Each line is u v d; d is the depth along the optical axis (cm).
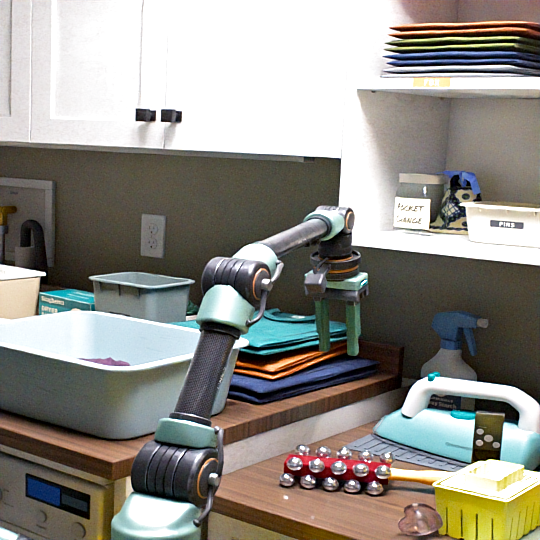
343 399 169.9
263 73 165.0
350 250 142.7
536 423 151.0
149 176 227.6
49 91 195.4
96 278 189.8
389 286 192.7
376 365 185.2
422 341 189.6
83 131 190.8
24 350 142.3
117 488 133.5
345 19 155.2
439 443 156.9
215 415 152.6
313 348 173.4
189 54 173.0
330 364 175.9
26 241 249.2
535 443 149.4
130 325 168.1
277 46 162.8
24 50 198.5
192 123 174.3
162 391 140.8
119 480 133.1
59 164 245.2
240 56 167.5
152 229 227.7
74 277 246.2
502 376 180.5
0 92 205.4
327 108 157.3
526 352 177.3
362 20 155.0
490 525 123.5
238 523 140.9
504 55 143.2
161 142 179.1
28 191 252.6
